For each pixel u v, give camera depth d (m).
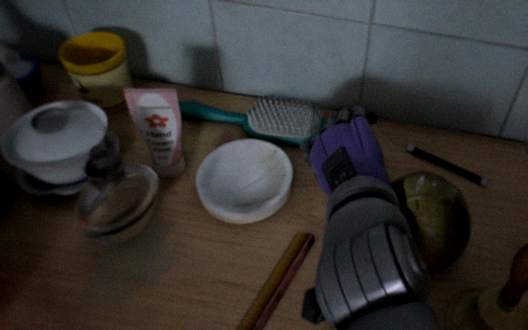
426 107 0.637
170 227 0.496
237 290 0.452
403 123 0.650
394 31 0.563
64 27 0.630
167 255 0.471
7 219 0.484
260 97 0.667
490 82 0.595
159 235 0.487
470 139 0.640
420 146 0.621
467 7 0.529
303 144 0.543
